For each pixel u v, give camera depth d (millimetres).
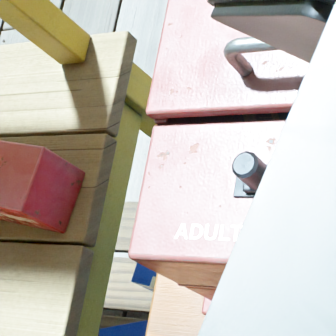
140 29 2012
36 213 833
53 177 847
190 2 605
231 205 540
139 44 1996
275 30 118
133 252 565
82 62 952
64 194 864
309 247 51
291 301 51
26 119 966
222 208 543
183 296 707
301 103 60
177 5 610
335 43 58
